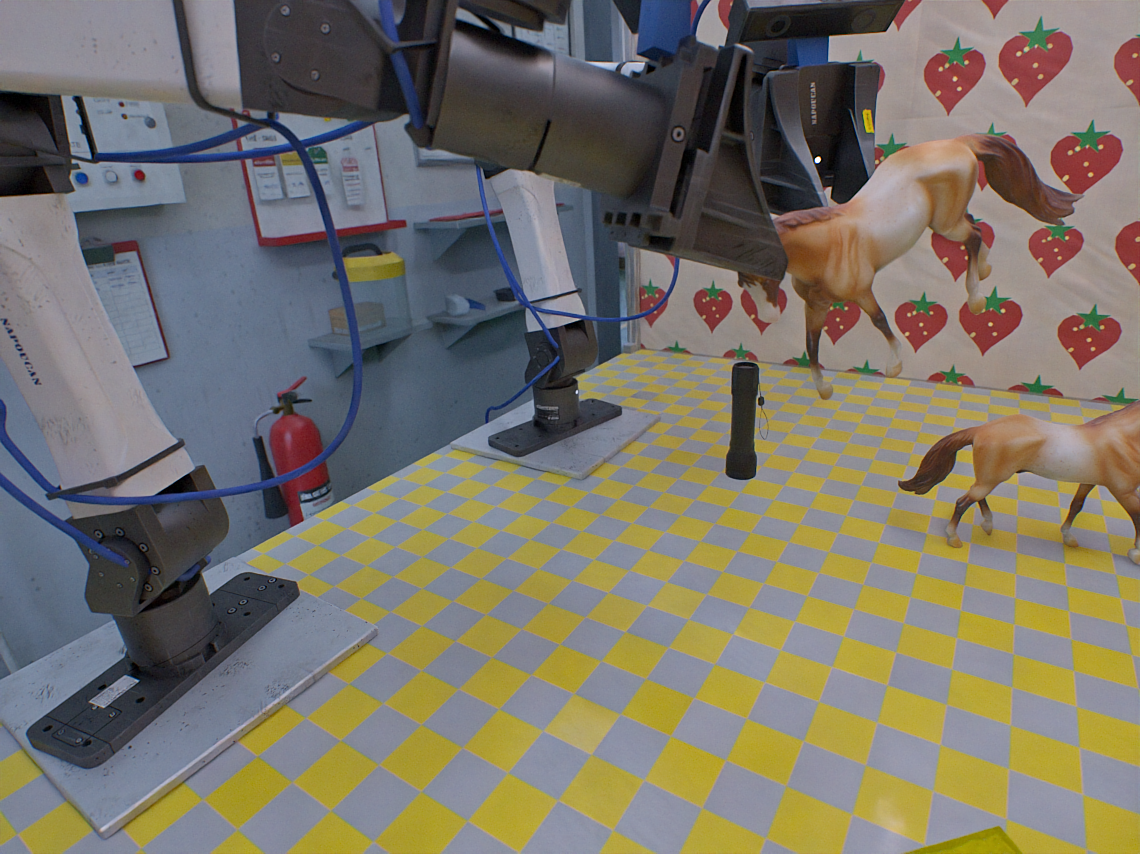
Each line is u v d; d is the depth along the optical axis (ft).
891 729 1.360
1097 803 1.168
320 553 2.129
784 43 1.742
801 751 1.323
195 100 0.979
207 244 5.937
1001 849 1.096
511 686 1.538
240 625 1.699
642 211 1.047
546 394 2.795
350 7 0.857
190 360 5.982
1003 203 2.918
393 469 8.404
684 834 1.171
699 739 1.367
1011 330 3.078
